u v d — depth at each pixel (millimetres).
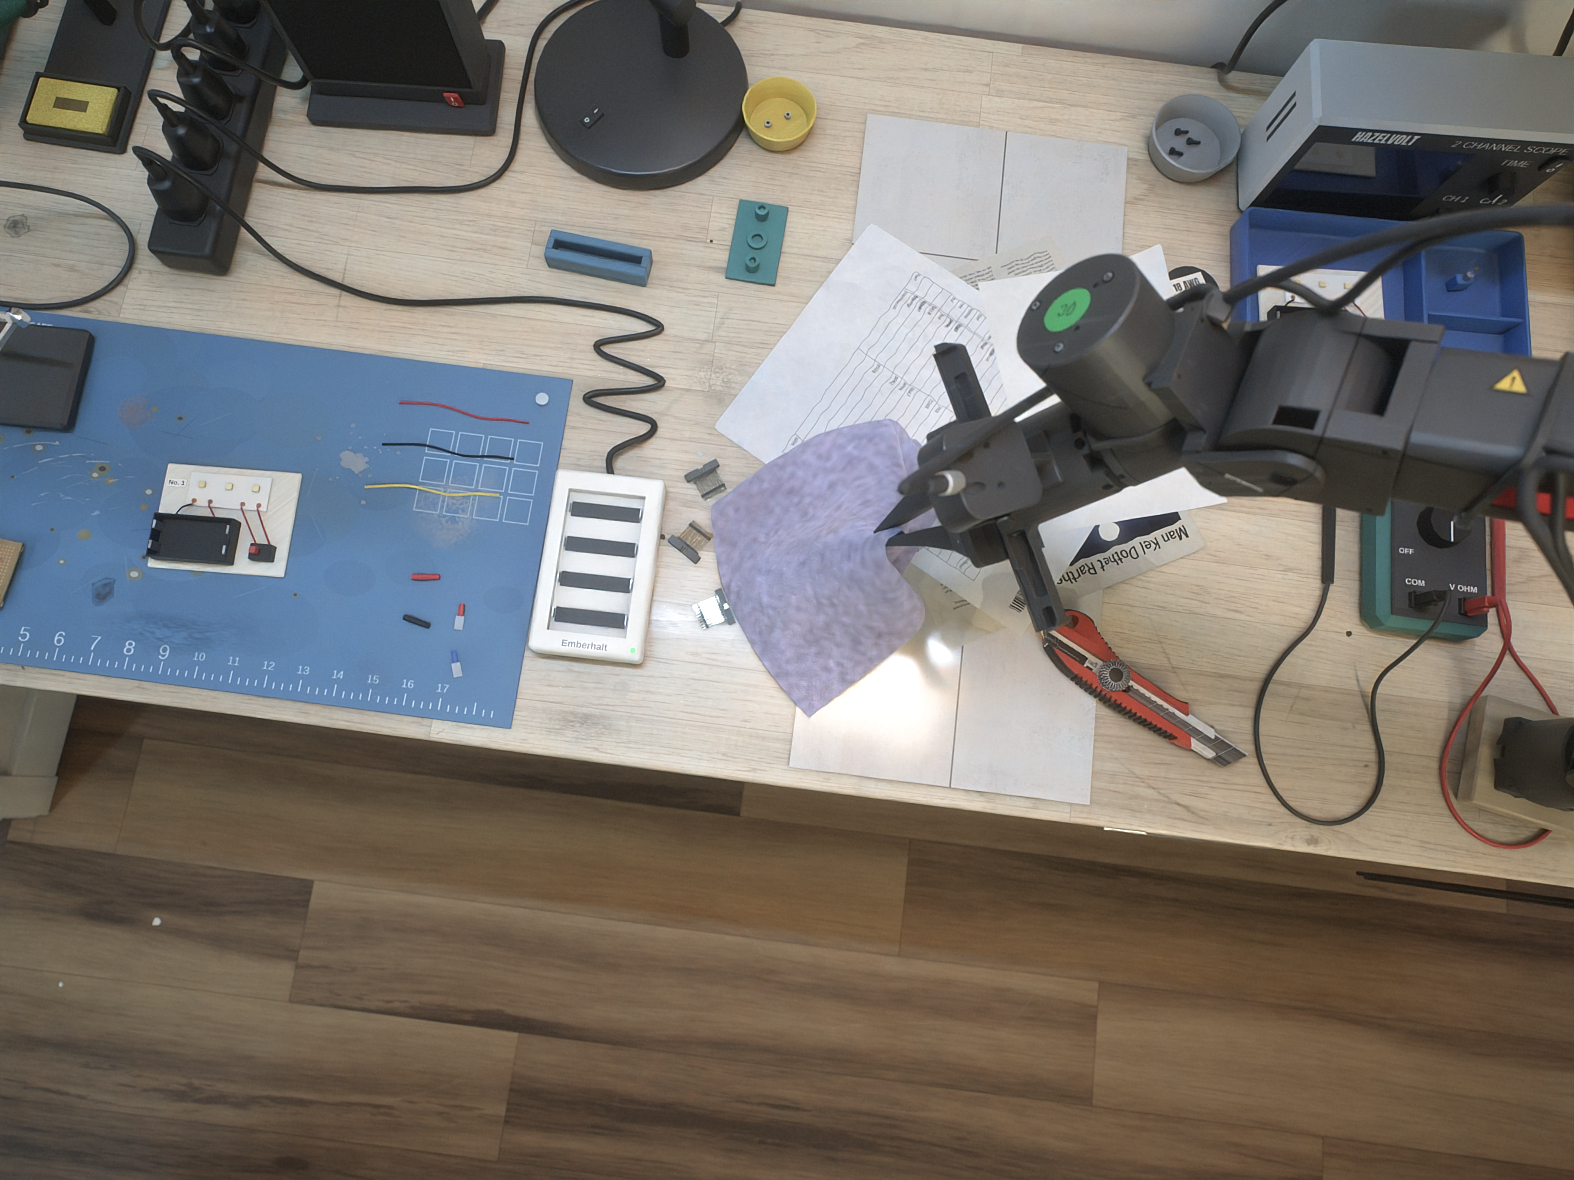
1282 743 702
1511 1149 1451
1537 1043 1481
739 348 754
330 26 704
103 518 715
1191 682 710
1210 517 735
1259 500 738
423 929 1481
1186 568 727
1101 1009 1478
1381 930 1509
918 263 768
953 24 825
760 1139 1432
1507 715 692
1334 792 696
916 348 752
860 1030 1465
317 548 714
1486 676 715
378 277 759
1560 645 721
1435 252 780
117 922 1474
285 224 767
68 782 1513
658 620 711
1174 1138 1444
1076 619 705
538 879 1499
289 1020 1451
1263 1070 1465
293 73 793
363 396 738
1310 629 716
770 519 703
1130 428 453
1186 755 699
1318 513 737
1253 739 702
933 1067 1457
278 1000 1457
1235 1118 1451
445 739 691
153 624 700
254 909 1481
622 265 746
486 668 699
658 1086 1444
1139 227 782
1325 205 762
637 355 751
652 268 766
